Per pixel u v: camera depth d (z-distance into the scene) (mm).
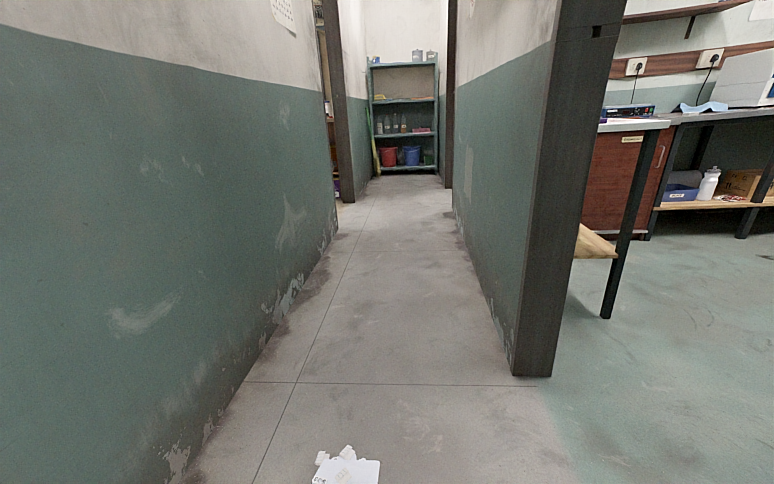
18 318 569
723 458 928
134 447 781
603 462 916
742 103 2139
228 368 1152
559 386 1158
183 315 936
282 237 1636
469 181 2142
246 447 999
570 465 910
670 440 972
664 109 2477
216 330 1087
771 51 2004
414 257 2213
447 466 918
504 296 1317
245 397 1175
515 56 1126
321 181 2325
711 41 2313
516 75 1116
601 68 816
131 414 772
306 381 1233
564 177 921
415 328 1501
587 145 885
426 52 4345
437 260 2154
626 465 909
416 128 4956
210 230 1064
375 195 3858
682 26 2287
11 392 564
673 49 2336
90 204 683
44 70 619
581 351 1314
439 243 2419
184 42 968
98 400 697
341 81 3116
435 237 2533
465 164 2303
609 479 877
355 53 3739
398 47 4559
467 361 1292
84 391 670
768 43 2297
